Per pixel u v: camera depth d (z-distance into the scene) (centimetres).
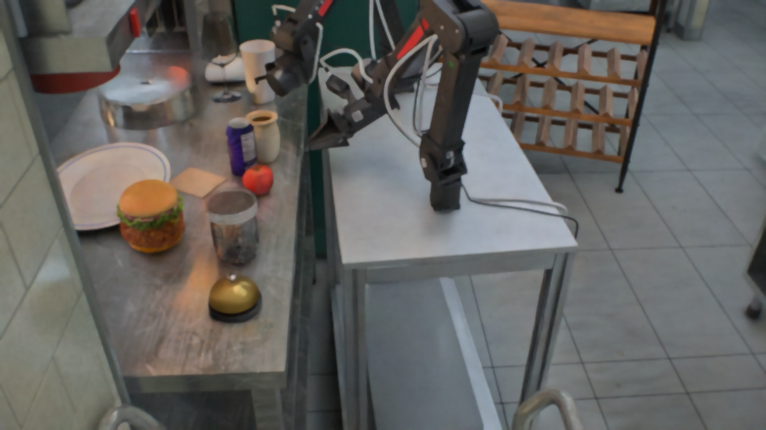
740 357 225.1
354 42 217.0
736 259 269.0
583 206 299.2
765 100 394.1
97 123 166.2
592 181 316.6
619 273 261.3
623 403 209.1
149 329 107.8
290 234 129.2
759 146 331.0
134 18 78.3
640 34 271.8
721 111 380.6
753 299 238.5
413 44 121.4
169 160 151.6
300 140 159.7
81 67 72.0
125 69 194.0
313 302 246.2
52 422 74.8
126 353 103.4
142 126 163.0
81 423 83.1
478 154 151.1
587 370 220.3
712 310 244.2
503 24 280.1
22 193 69.7
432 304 209.1
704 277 259.6
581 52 299.5
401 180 141.7
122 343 105.1
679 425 202.1
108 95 163.6
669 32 486.4
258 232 129.6
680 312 243.3
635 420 203.7
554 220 130.4
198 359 102.7
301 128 164.6
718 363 222.8
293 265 123.5
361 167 145.9
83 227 126.8
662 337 232.8
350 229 127.3
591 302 247.5
